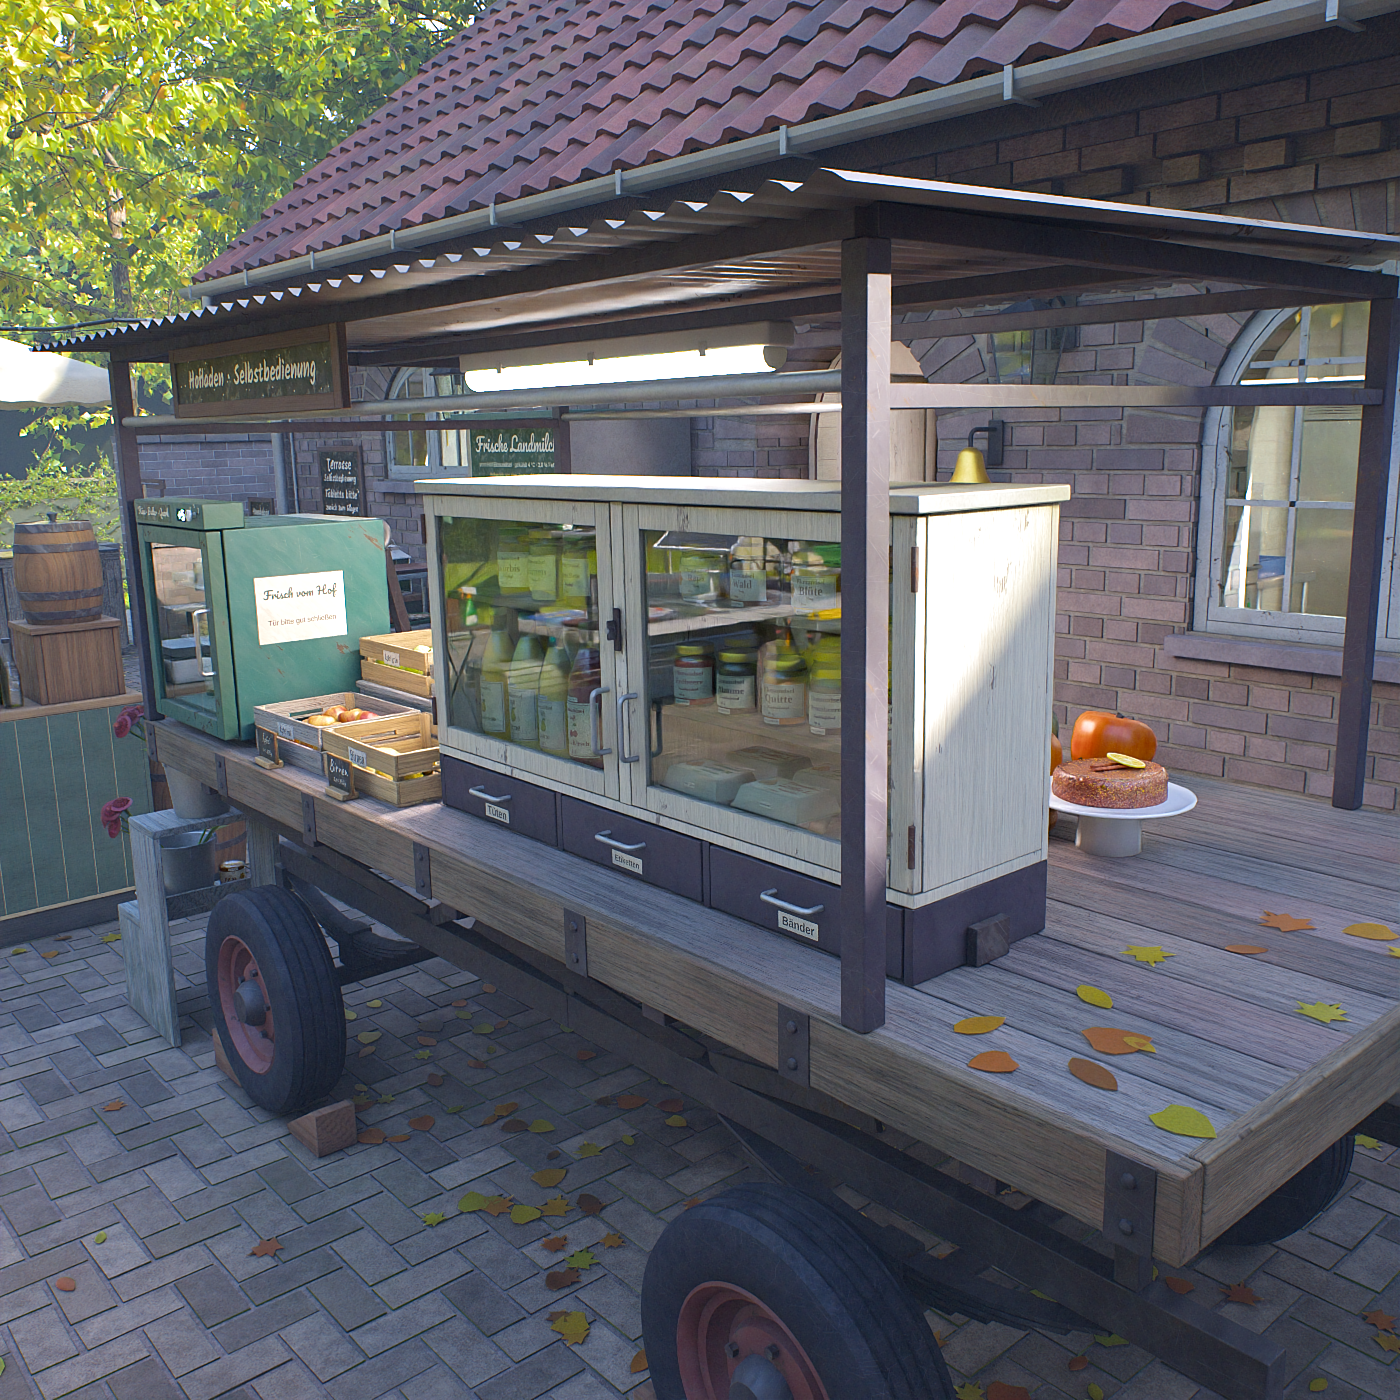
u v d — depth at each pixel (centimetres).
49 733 479.5
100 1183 325.4
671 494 206.4
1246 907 212.2
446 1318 272.3
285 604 337.6
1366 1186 312.0
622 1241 297.3
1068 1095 154.1
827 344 351.1
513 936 234.2
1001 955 194.0
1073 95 370.2
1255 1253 287.8
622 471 546.4
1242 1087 155.1
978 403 169.1
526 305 273.2
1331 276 226.4
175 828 387.4
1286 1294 274.4
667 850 222.6
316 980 335.3
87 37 1855.2
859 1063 171.2
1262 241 211.9
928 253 205.7
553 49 733.6
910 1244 220.6
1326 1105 159.1
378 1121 351.5
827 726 196.0
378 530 351.8
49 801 482.6
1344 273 229.4
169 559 346.5
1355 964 189.0
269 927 336.9
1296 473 378.9
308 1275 287.2
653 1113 352.4
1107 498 423.1
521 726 261.0
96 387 784.5
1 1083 376.6
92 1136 347.2
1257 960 192.0
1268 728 393.4
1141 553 416.3
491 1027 404.8
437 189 664.0
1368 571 253.8
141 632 366.9
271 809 311.8
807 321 368.3
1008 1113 153.4
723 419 555.0
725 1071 243.8
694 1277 210.0
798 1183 237.0
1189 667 409.4
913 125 403.2
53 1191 321.5
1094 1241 293.6
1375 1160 323.6
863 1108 171.9
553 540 247.0
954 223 160.6
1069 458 431.1
